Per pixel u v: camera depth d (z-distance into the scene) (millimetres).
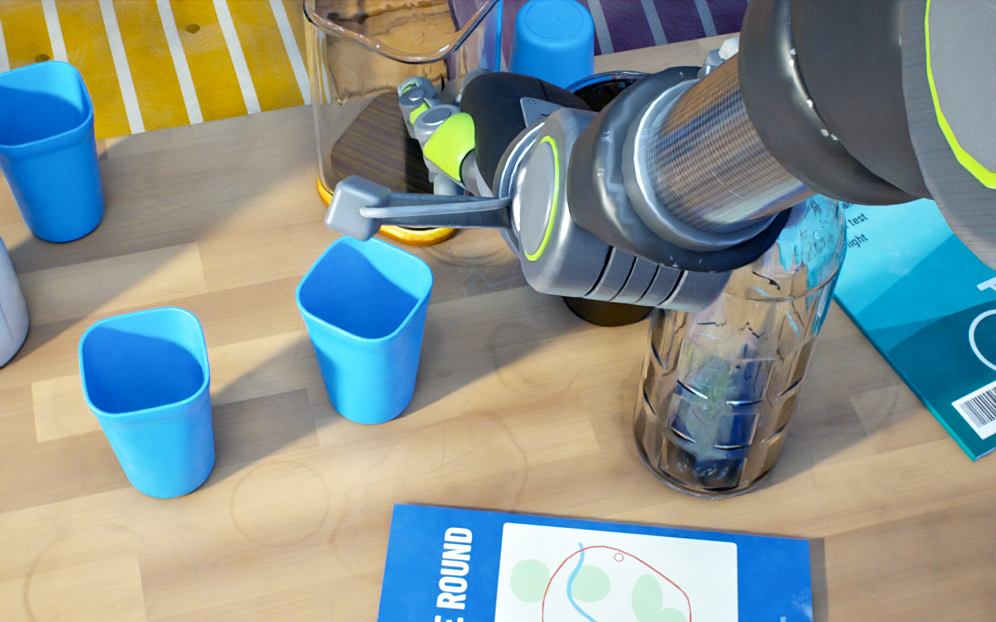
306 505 845
